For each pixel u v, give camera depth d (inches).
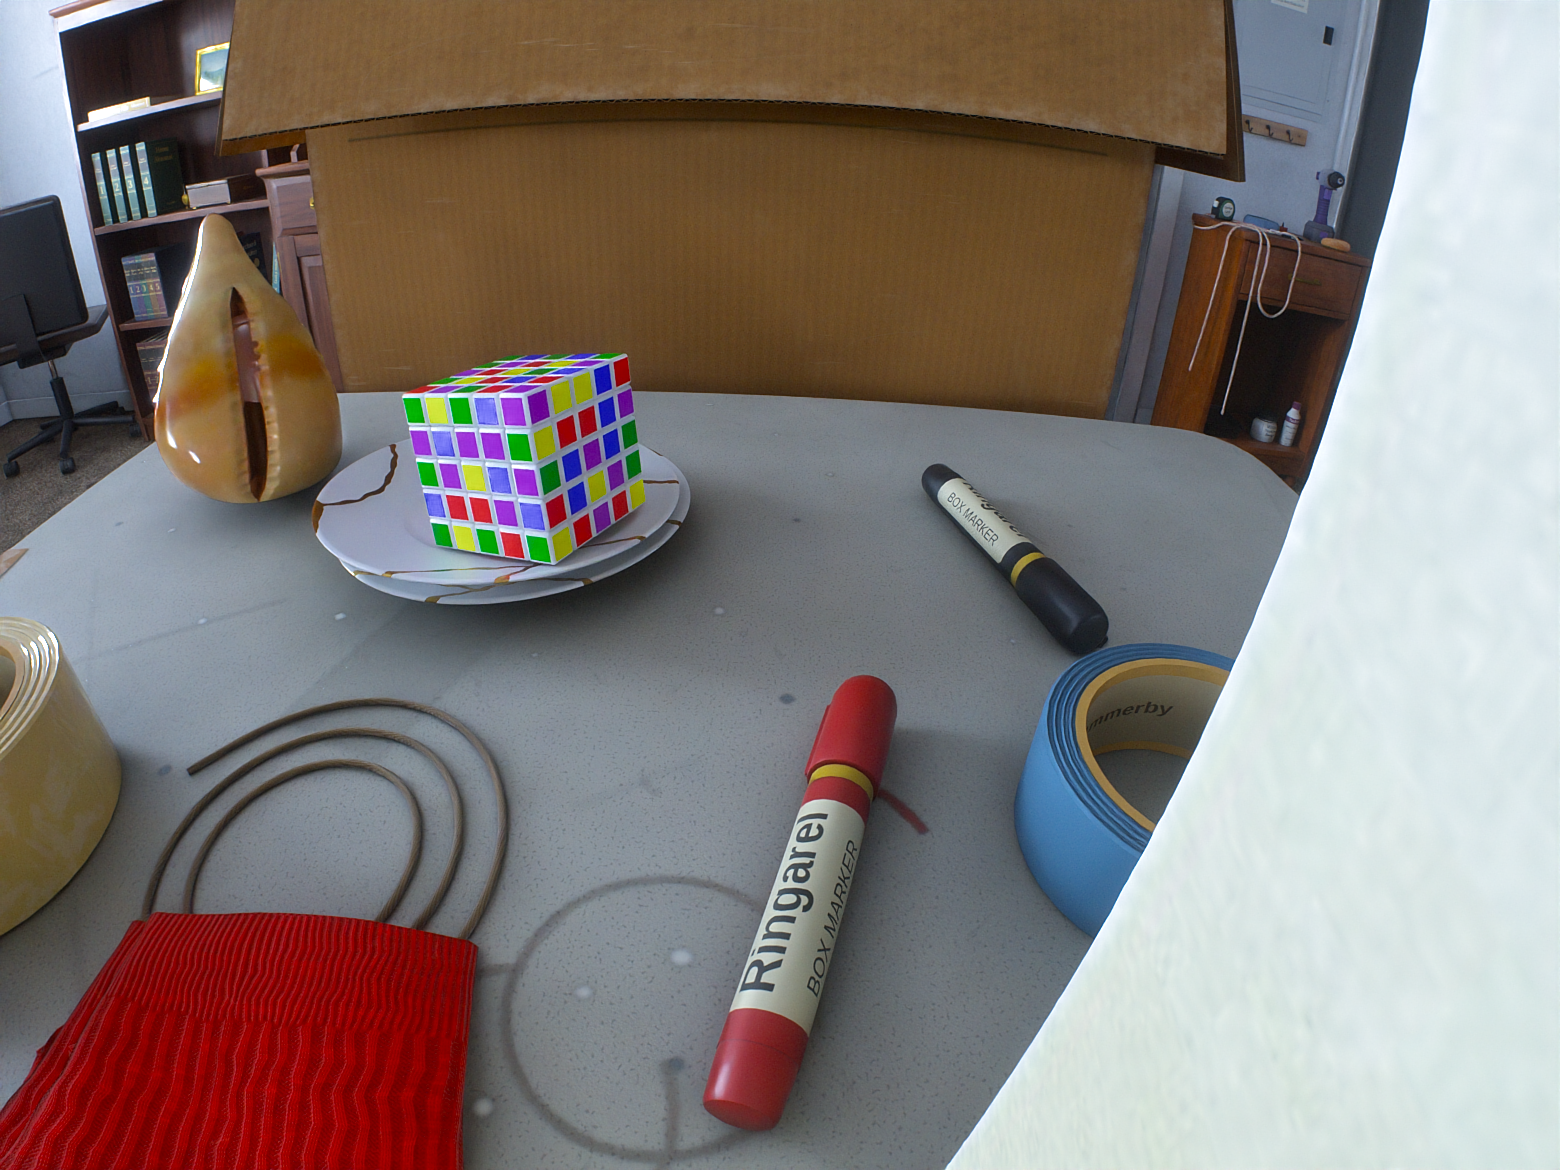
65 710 7.33
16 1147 3.97
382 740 9.56
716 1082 5.75
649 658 11.19
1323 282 73.50
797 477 16.15
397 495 13.38
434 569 11.10
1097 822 7.04
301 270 75.38
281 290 82.62
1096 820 7.06
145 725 9.37
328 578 12.60
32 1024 5.65
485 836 8.44
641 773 9.38
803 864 7.47
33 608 11.47
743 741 9.90
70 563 12.76
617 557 12.34
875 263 20.66
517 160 19.28
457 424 10.70
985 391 22.57
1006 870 8.29
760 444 17.49
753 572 13.13
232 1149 4.72
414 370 22.74
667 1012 6.84
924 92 15.06
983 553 13.49
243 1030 5.53
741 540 13.98
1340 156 77.02
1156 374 96.26
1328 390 80.57
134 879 7.33
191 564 12.84
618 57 15.02
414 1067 5.69
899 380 22.51
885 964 7.33
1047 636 11.91
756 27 14.81
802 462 16.77
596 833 8.58
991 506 13.83
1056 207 19.47
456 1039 6.07
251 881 7.57
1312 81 72.95
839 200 19.75
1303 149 77.99
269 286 13.44
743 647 11.47
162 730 9.33
